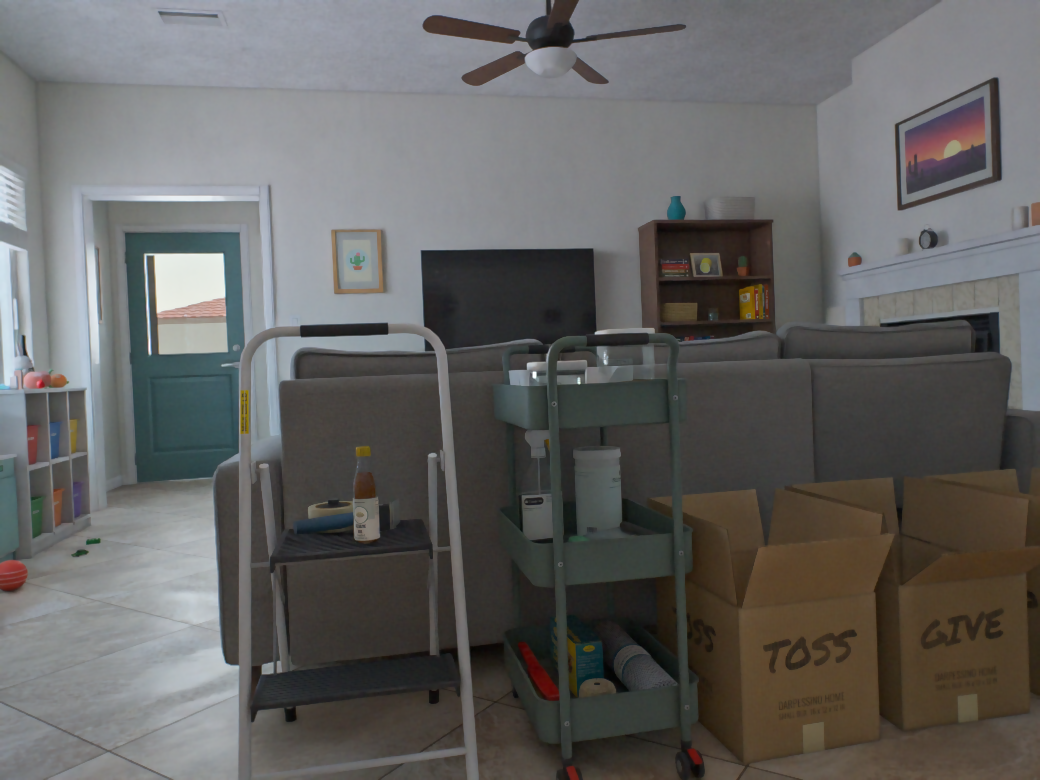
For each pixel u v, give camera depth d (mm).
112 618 2642
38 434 3874
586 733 1465
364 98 5240
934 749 1548
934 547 1951
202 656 2241
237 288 6322
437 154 5341
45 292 4851
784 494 1942
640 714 1486
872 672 1585
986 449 2325
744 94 5609
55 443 4043
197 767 1597
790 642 1541
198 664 2179
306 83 5057
